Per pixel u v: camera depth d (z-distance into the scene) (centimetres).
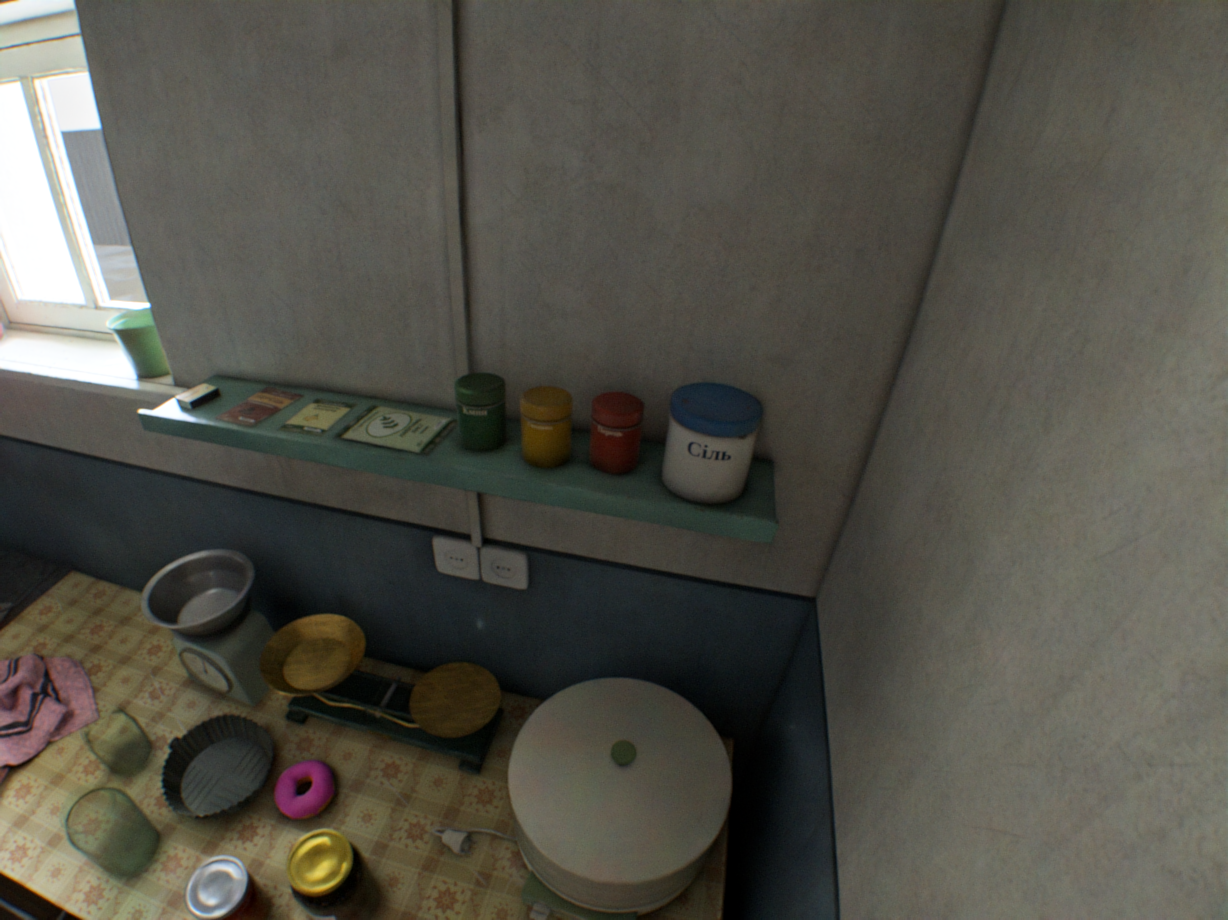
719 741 88.3
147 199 73.6
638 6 52.6
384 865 86.0
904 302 63.6
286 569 112.7
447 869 86.6
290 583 115.0
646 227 64.8
